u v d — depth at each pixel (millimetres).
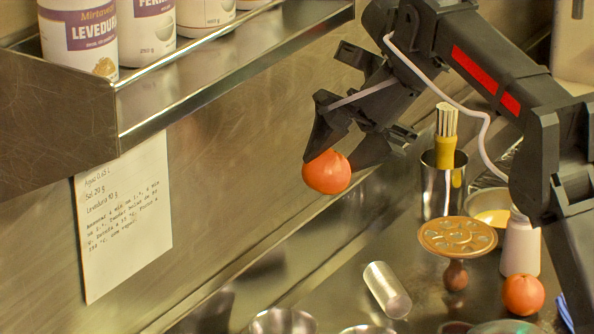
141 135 1110
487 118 1363
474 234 1719
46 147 1139
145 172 1412
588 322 1299
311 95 1686
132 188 1399
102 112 1079
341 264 1804
